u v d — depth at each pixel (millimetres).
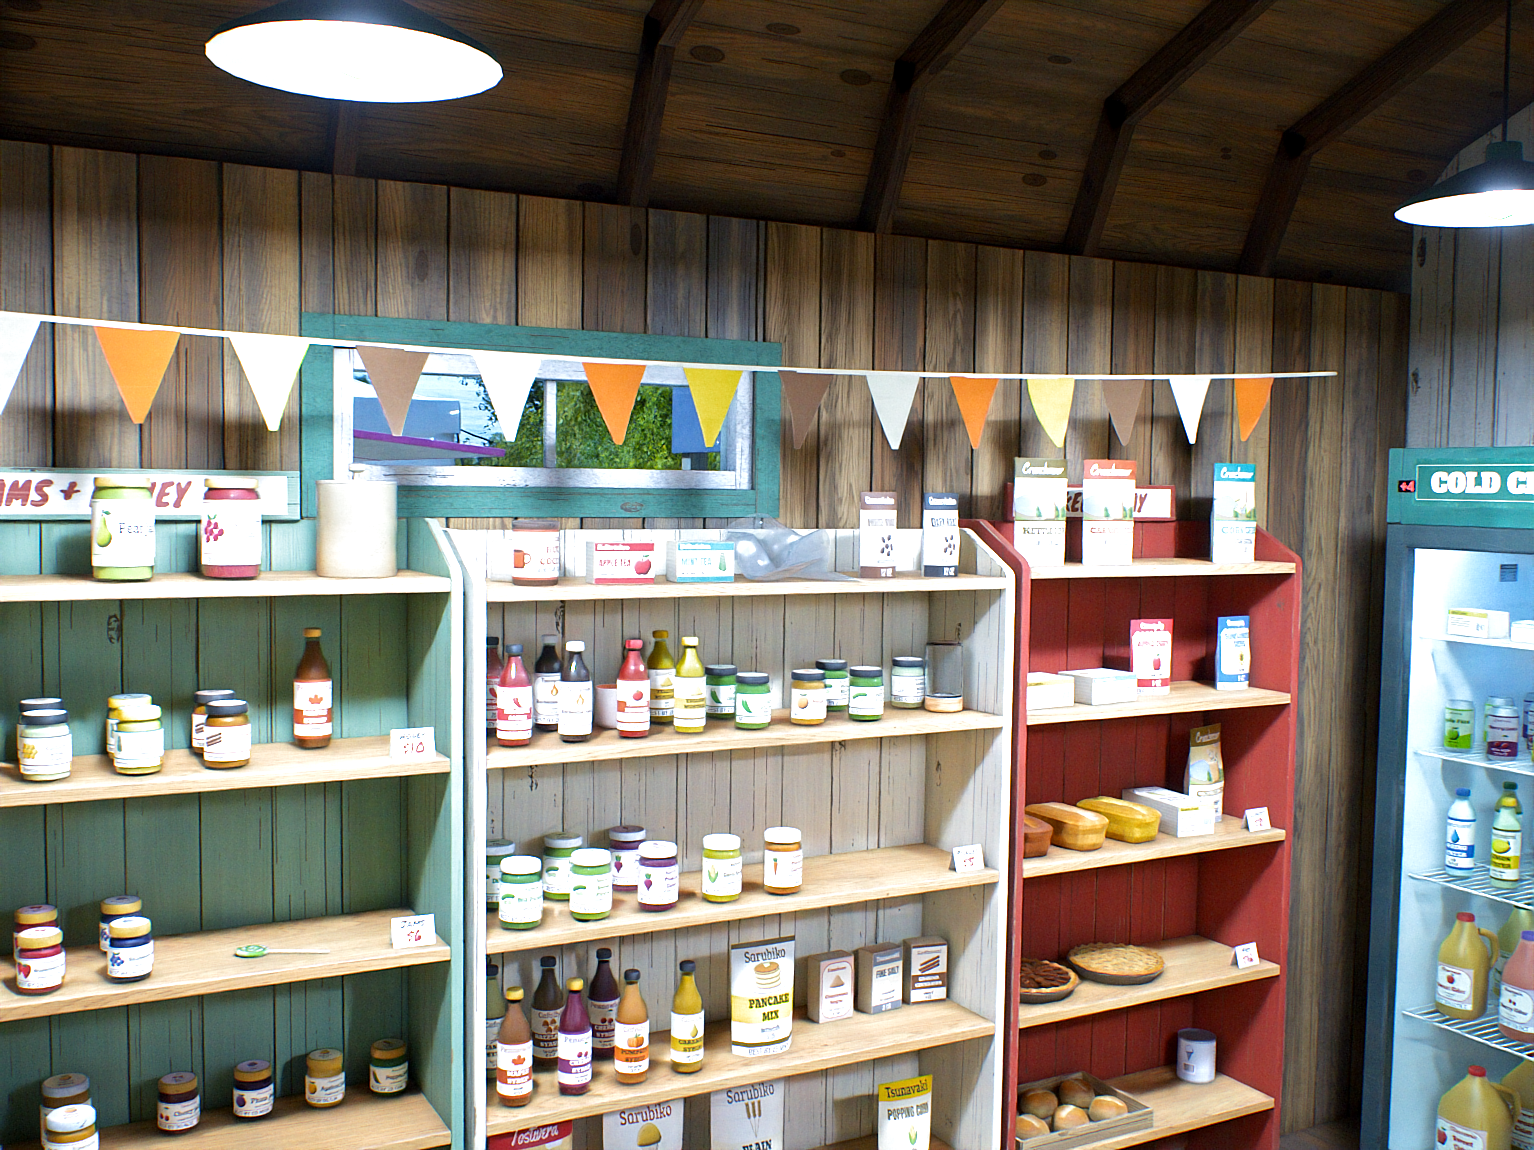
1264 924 3701
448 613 2617
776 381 3219
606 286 3024
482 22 2826
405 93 1901
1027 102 3437
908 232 3465
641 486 3101
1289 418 3977
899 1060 3476
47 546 2548
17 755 2545
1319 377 4023
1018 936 3254
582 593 2718
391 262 2813
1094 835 3403
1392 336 4153
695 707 2890
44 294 2534
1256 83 3568
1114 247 3752
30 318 2214
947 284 3423
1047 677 3352
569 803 3040
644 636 3097
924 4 3065
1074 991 3451
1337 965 4203
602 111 3011
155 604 2638
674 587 2805
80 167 2548
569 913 2855
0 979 2422
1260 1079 3719
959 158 3430
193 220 2641
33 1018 2582
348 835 2827
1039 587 3588
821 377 2875
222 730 2467
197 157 2720
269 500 2703
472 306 2894
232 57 1757
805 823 3313
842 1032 3173
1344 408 4077
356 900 2842
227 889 2726
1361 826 4215
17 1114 2578
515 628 2962
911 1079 3278
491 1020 2876
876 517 3089
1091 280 3624
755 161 3210
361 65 1722
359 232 2781
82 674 2587
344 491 2555
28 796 2297
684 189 3170
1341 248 4102
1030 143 3494
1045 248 3660
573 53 2929
